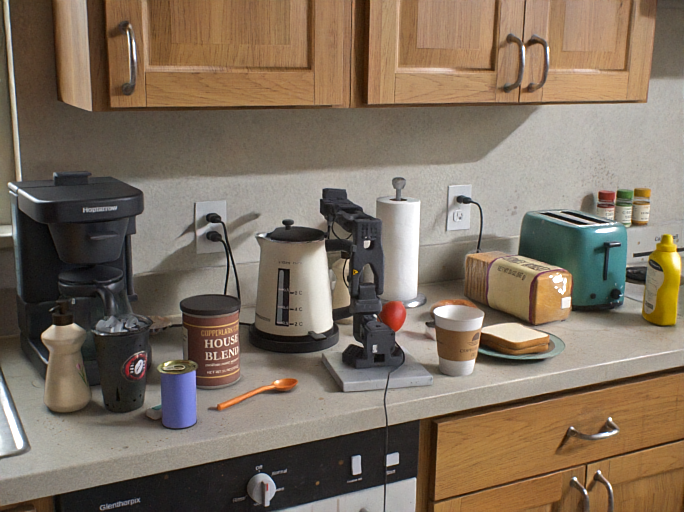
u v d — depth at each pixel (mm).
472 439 1554
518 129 2219
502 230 2265
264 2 1495
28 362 1590
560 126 2279
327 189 1797
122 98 1418
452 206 2170
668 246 1849
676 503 1863
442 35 1670
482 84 1735
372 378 1489
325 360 1590
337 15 1560
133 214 1466
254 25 1495
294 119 1929
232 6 1471
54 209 1389
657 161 2466
